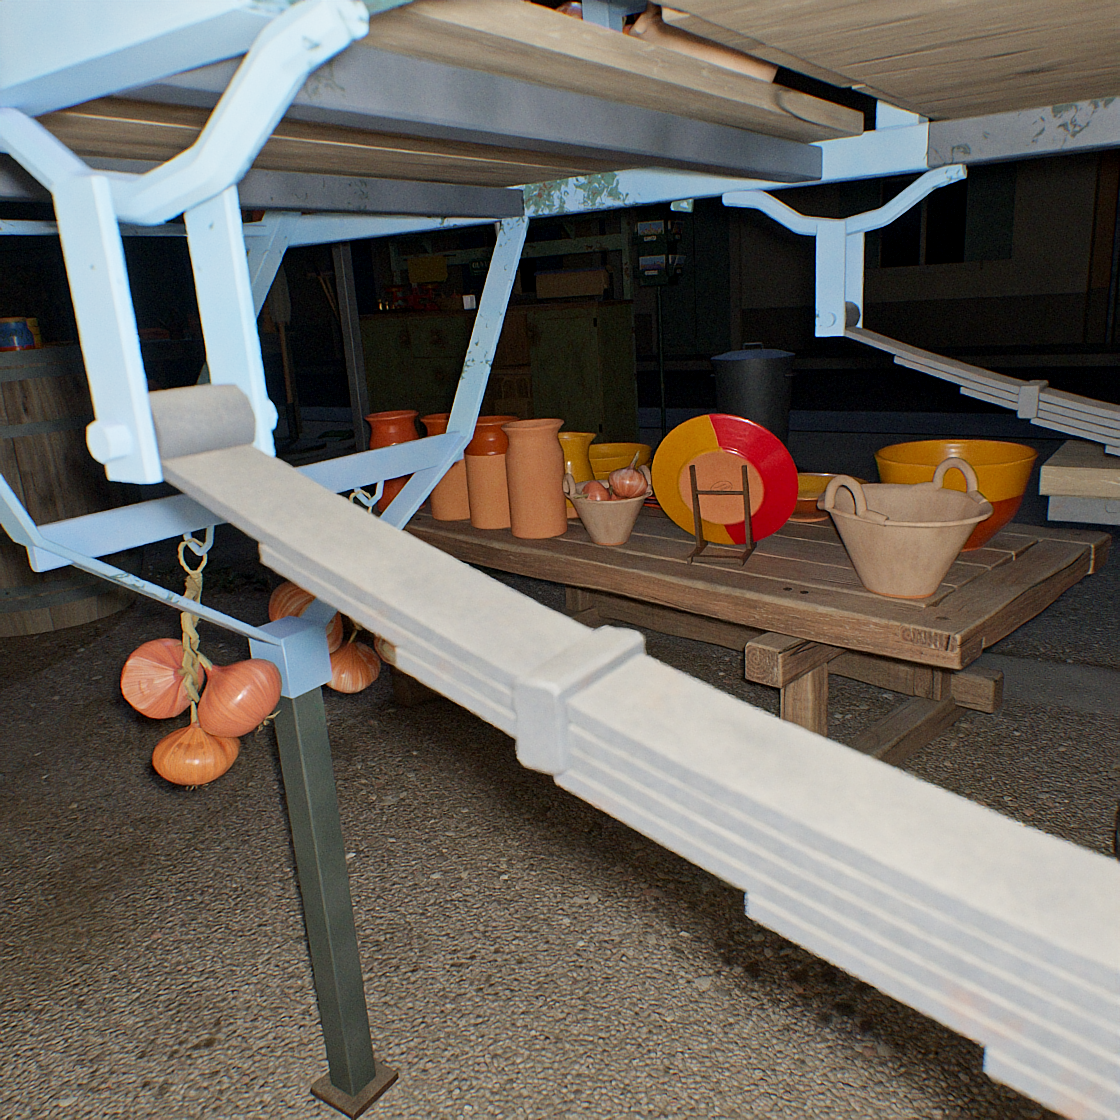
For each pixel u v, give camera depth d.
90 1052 1.336
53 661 2.903
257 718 0.980
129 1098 1.253
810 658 1.615
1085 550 1.758
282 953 1.515
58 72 0.370
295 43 0.309
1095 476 1.026
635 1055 1.268
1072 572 1.713
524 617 0.341
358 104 0.480
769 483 1.780
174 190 0.362
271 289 6.631
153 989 1.453
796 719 1.677
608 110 0.659
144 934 1.583
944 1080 1.196
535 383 5.984
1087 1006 0.228
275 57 0.315
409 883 1.676
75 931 1.603
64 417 3.052
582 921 1.544
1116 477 1.015
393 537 0.376
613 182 1.119
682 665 2.553
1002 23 0.558
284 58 0.314
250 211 3.073
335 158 0.874
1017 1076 0.243
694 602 1.721
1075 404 0.906
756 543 1.893
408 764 2.108
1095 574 3.073
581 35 0.554
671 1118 1.169
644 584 1.798
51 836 1.908
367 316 6.626
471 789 1.982
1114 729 2.053
